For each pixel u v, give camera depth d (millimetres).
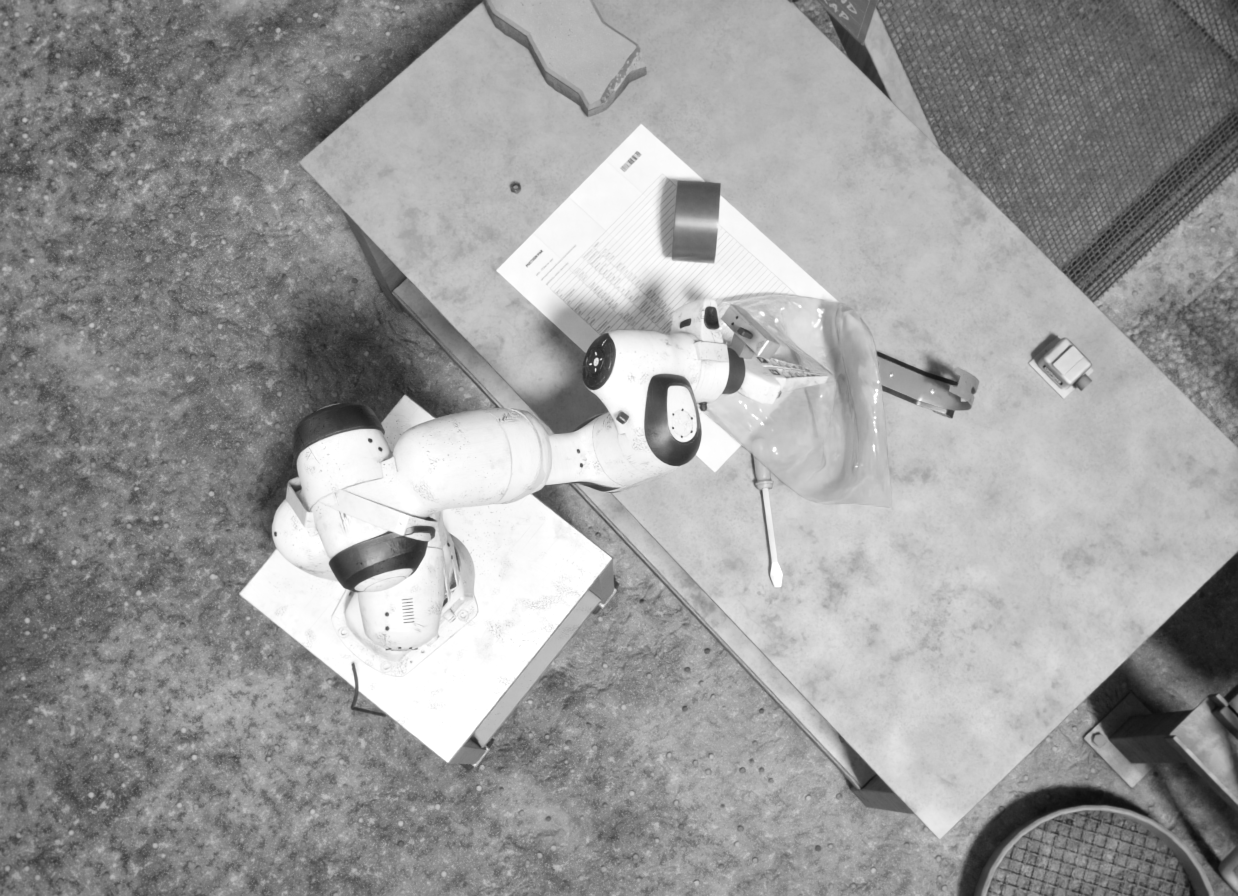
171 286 3592
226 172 3627
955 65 3578
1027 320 2764
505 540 2886
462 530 2888
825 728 3297
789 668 2686
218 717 3468
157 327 3580
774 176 2797
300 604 2871
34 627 3493
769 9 2837
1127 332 3573
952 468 2730
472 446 2180
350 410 2213
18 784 3449
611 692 3475
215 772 3453
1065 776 3453
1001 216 2788
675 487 2726
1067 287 2771
